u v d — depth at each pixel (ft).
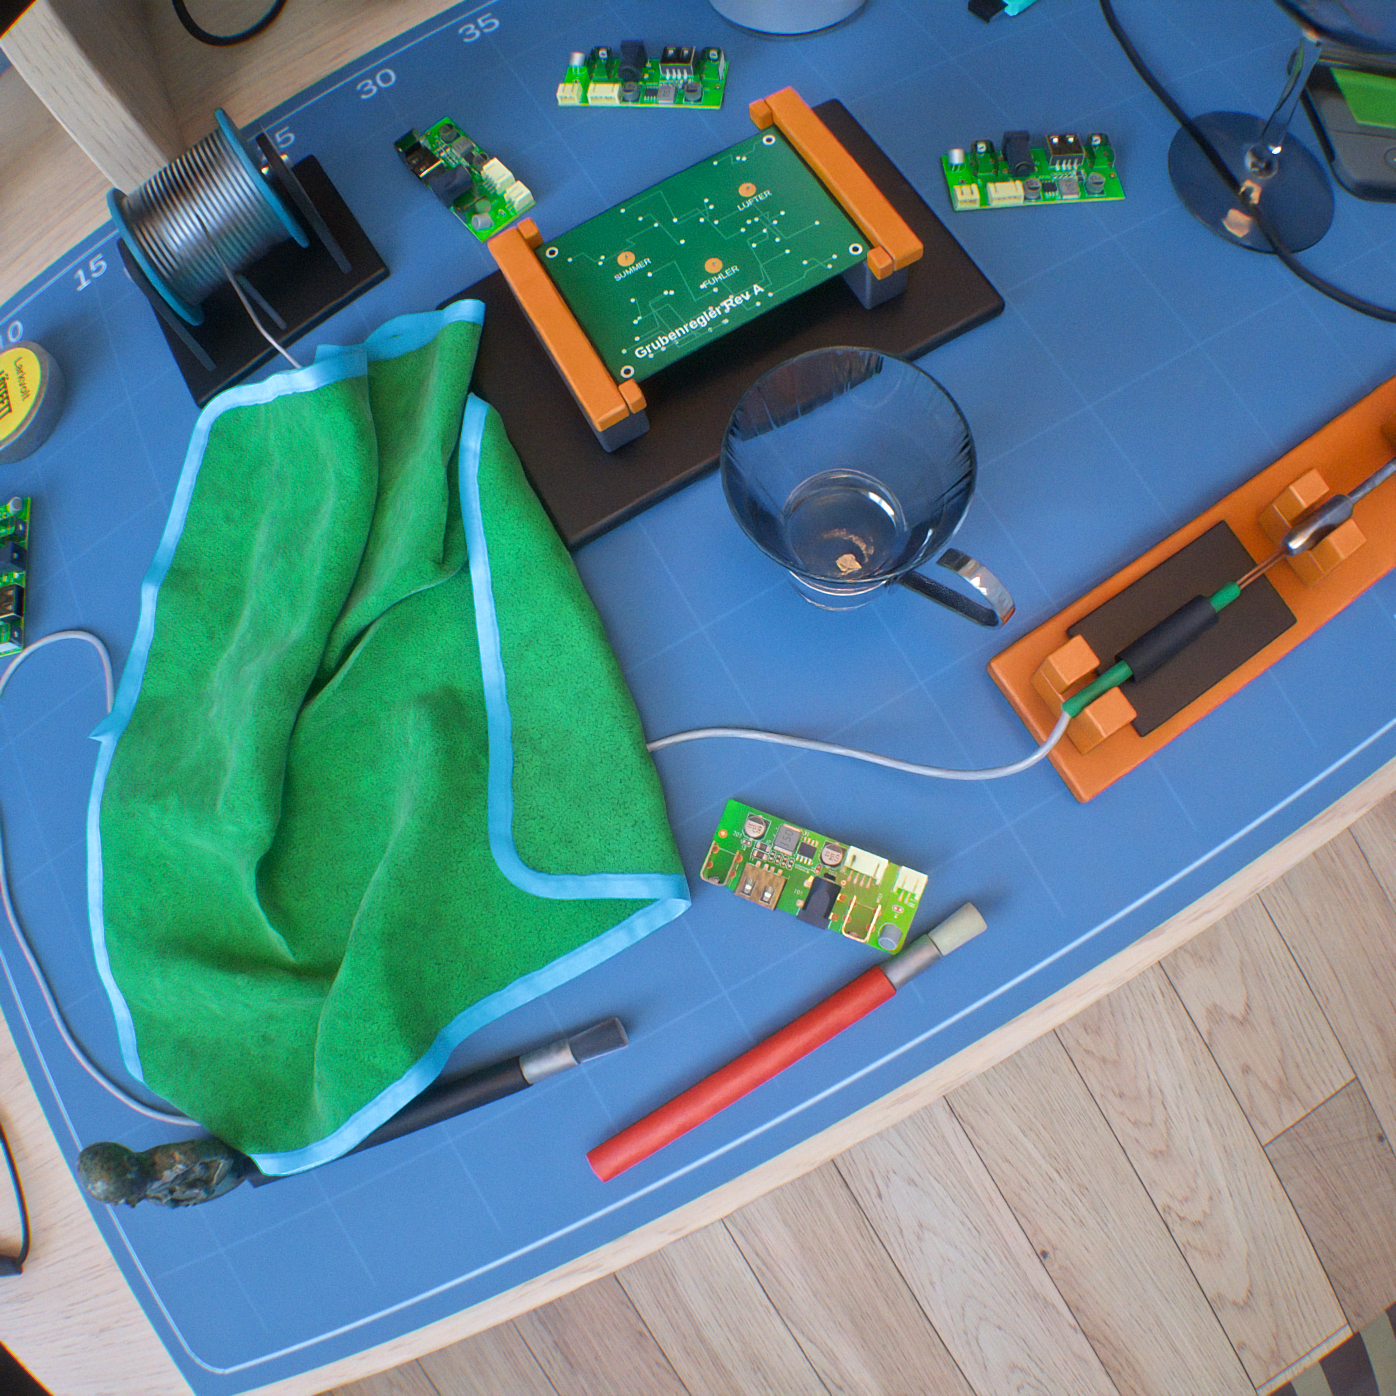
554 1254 1.096
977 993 1.112
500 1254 1.100
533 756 1.191
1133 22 1.346
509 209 1.351
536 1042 1.145
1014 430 1.233
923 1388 3.222
